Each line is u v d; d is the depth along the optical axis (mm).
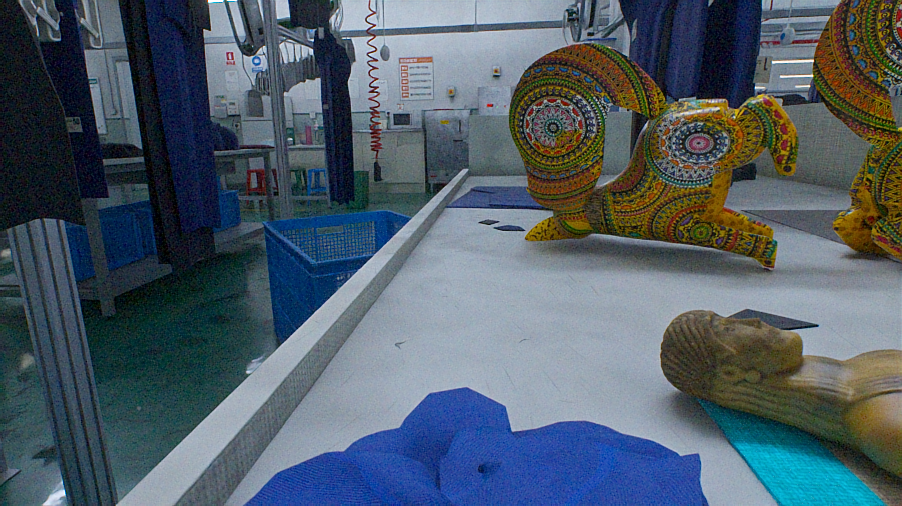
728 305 372
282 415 230
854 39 442
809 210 778
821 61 455
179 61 1463
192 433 190
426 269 487
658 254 528
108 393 1709
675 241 504
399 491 140
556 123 541
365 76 7546
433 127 7016
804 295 391
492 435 181
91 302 2672
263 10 2821
